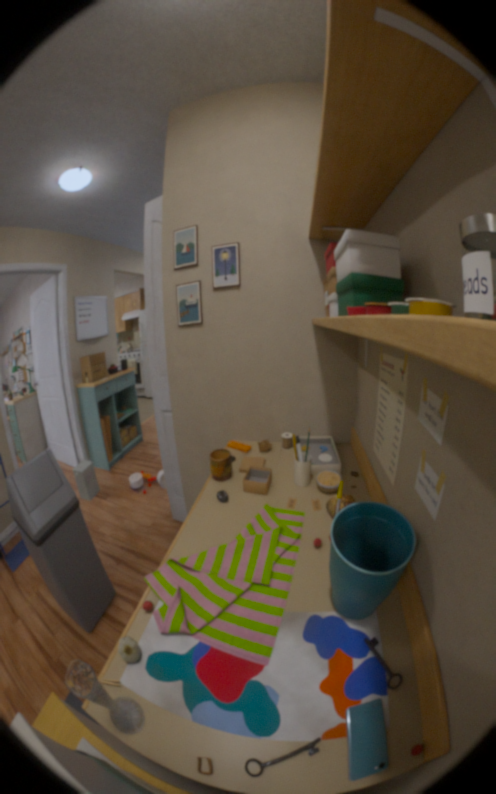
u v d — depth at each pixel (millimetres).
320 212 635
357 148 297
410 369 467
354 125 237
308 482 823
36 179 735
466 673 87
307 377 1056
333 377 1032
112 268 2725
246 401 1140
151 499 2020
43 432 2526
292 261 950
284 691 255
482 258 81
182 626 358
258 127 796
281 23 282
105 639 790
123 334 5695
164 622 359
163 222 1006
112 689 209
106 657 695
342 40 78
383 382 659
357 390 1000
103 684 210
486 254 76
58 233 1646
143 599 424
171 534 1645
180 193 954
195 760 129
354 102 184
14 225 987
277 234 932
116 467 2501
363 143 277
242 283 1015
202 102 781
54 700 158
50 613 759
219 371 1132
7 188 546
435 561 284
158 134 996
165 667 287
